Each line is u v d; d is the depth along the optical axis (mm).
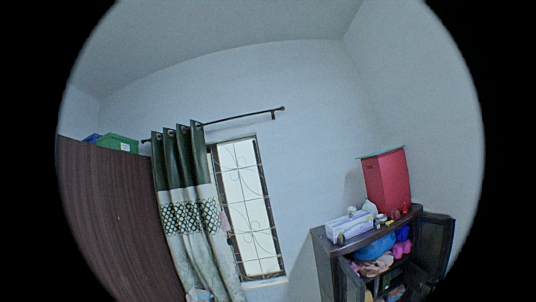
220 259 957
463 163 480
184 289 944
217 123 1246
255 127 1250
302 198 1189
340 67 1358
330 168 1225
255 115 1263
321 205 1185
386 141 1213
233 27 1098
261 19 1072
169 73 1302
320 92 1310
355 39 1211
